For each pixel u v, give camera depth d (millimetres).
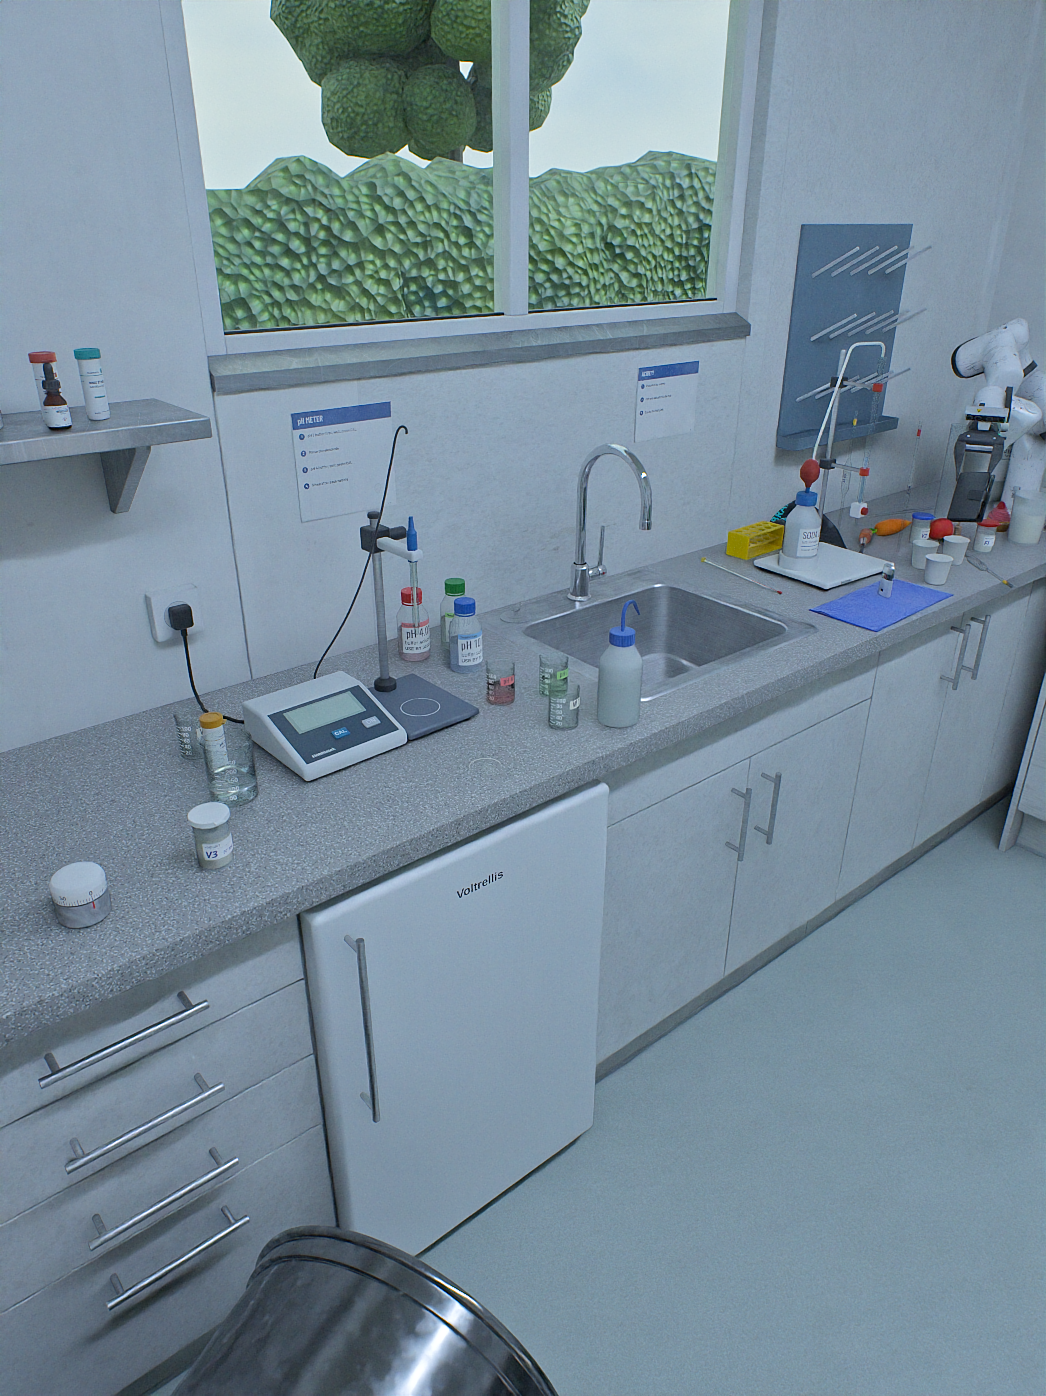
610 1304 1670
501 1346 1174
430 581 2053
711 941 2076
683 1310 1661
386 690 1709
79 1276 1284
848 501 2979
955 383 3143
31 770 1505
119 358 1513
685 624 2264
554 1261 1739
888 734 2279
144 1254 1344
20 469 1477
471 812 1400
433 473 1963
